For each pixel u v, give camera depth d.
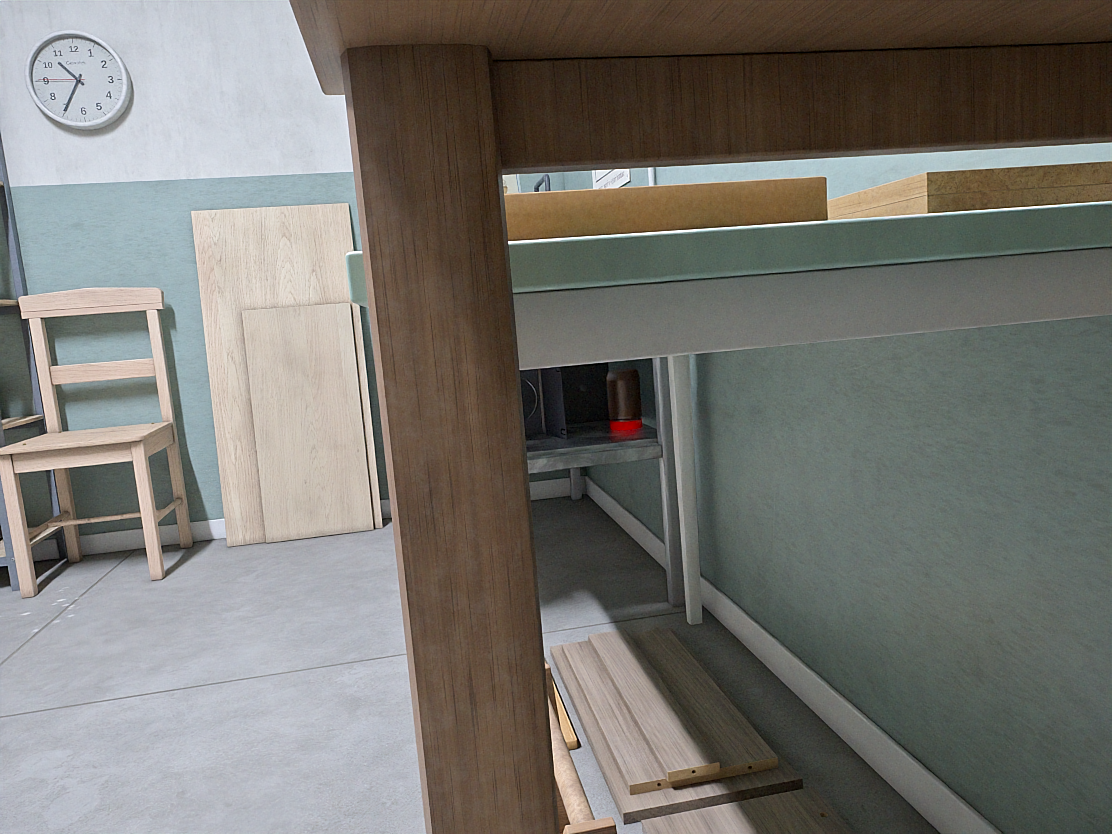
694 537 1.813
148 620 2.158
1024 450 0.876
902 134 0.407
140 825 1.251
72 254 2.771
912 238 0.506
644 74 0.379
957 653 1.025
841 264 0.500
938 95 0.408
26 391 2.792
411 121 0.342
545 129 0.374
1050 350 0.827
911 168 1.015
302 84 2.845
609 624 1.877
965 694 1.018
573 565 2.325
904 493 1.101
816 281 0.535
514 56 0.365
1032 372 0.853
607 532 2.632
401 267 0.348
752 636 1.658
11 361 2.773
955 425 0.983
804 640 1.447
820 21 0.352
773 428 1.482
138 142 2.770
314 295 2.883
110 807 1.306
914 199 0.562
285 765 1.386
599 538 2.572
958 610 1.014
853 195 0.635
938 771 1.092
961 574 1.001
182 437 2.902
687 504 1.800
